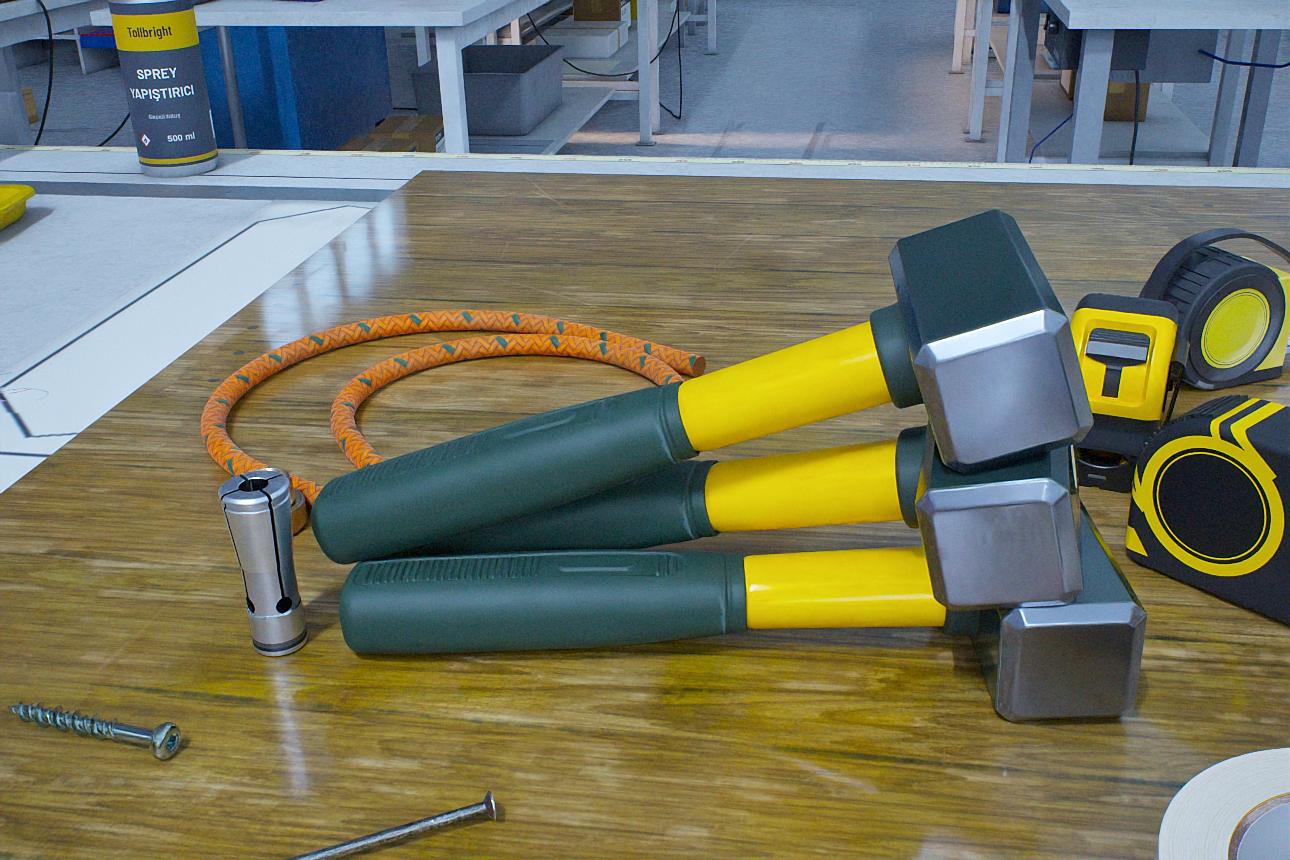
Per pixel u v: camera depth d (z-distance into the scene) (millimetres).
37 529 544
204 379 688
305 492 548
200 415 646
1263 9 2292
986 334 362
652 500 452
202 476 585
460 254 879
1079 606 393
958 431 374
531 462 432
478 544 476
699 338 727
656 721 418
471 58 4587
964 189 1002
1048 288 378
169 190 1068
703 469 456
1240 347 637
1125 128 4031
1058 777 390
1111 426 544
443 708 427
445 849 368
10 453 618
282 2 2706
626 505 455
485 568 450
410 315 738
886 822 374
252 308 789
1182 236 879
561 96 4559
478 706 428
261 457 601
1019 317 360
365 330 727
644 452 427
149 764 405
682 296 791
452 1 2657
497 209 980
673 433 425
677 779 393
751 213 954
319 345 711
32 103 5559
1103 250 855
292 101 4228
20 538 537
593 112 4492
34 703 435
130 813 385
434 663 450
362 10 2558
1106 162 3761
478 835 373
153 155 1096
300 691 437
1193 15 2290
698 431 424
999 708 410
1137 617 393
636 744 408
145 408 655
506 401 653
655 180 1048
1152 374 529
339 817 381
